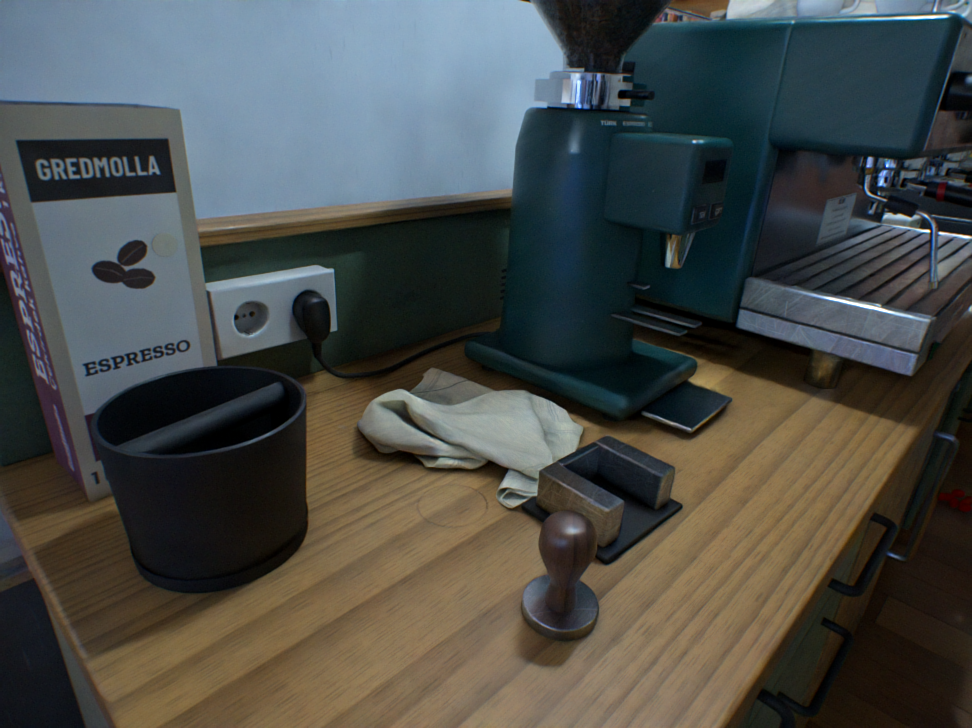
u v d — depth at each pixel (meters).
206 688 0.387
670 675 0.414
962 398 1.758
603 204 0.706
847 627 1.234
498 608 0.461
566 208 0.713
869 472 0.663
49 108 0.442
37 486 0.568
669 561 0.518
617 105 0.684
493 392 0.752
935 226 0.724
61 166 0.458
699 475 0.641
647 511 0.570
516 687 0.399
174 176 0.519
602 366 0.785
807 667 0.875
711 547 0.537
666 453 0.679
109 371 0.527
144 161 0.499
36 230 0.458
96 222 0.487
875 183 0.864
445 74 0.964
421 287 0.916
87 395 0.519
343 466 0.624
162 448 0.438
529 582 0.487
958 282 0.897
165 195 0.519
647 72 0.872
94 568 0.477
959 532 2.065
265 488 0.449
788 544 0.546
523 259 0.770
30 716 1.071
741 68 0.786
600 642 0.436
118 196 0.493
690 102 0.841
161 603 0.449
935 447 1.787
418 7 0.888
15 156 0.436
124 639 0.418
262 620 0.439
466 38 0.975
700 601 0.477
